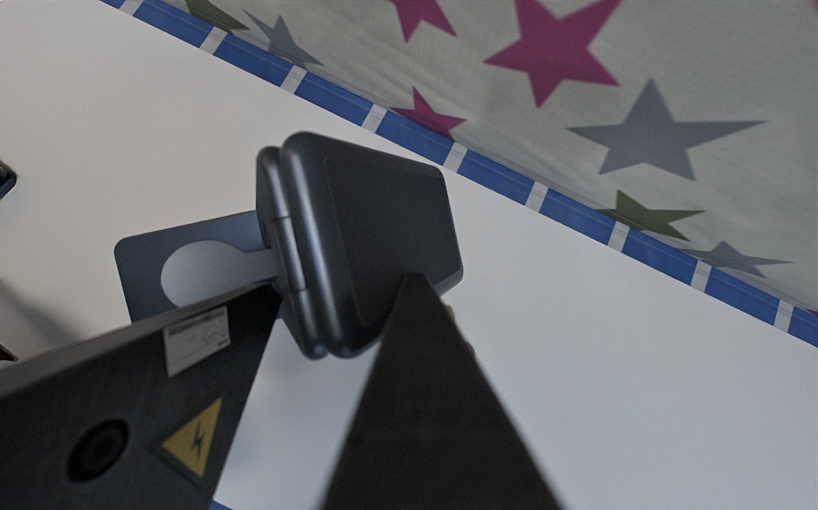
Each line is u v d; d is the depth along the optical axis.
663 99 0.113
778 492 0.188
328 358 0.183
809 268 0.165
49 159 0.190
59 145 0.192
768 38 0.083
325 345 0.069
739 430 0.192
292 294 0.072
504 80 0.139
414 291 0.071
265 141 0.201
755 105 0.100
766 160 0.117
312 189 0.067
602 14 0.096
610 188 0.179
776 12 0.077
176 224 0.189
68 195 0.187
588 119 0.138
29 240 0.182
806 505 0.188
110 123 0.196
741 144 0.115
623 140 0.140
